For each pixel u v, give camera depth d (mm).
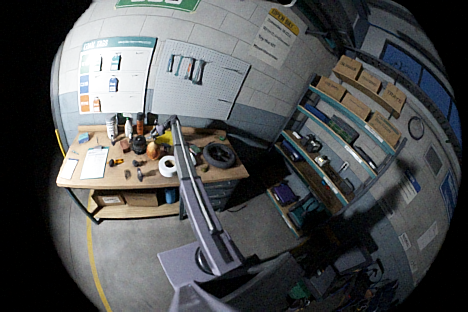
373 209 1136
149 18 393
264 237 1536
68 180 252
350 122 1474
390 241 759
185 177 523
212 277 363
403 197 771
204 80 989
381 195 1070
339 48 1364
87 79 346
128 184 586
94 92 464
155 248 881
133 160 686
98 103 536
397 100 727
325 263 705
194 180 502
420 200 505
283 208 1969
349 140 1209
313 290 670
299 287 808
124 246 685
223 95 1181
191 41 708
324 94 1360
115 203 794
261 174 2393
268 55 1071
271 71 1224
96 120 611
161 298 488
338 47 1343
